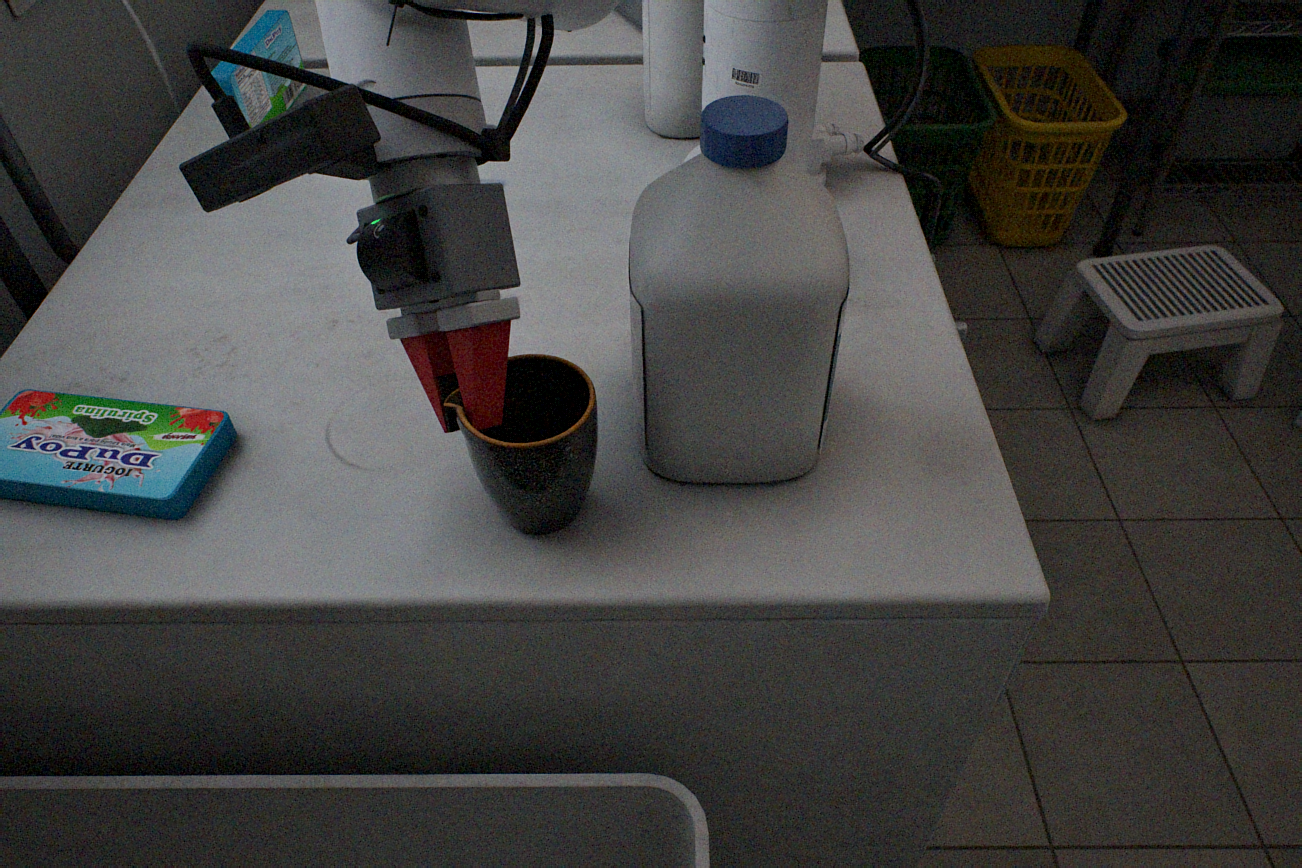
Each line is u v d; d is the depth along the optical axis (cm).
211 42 127.5
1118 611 166.6
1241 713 152.7
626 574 54.3
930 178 85.1
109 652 56.8
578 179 84.8
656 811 58.9
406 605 53.5
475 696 60.4
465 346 50.4
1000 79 267.7
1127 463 191.2
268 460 61.0
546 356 54.0
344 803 58.5
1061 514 182.1
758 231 48.3
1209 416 200.3
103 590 54.0
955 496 58.1
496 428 56.1
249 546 56.1
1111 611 166.6
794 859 79.1
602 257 76.3
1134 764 146.9
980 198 248.0
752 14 70.2
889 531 56.3
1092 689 156.0
